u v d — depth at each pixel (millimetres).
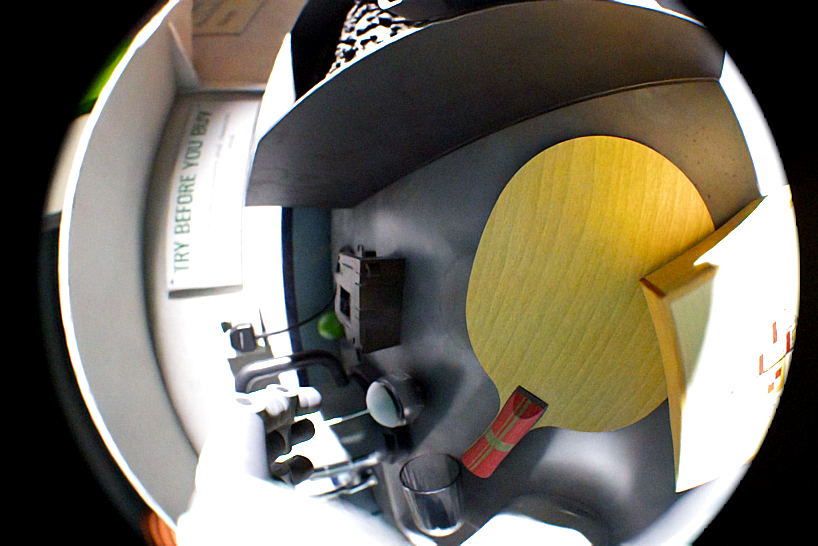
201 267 283
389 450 261
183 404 236
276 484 56
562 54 56
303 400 83
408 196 230
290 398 76
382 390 200
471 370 179
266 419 56
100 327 77
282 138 123
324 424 169
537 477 122
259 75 299
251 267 351
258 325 330
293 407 76
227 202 308
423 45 64
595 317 94
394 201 252
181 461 158
